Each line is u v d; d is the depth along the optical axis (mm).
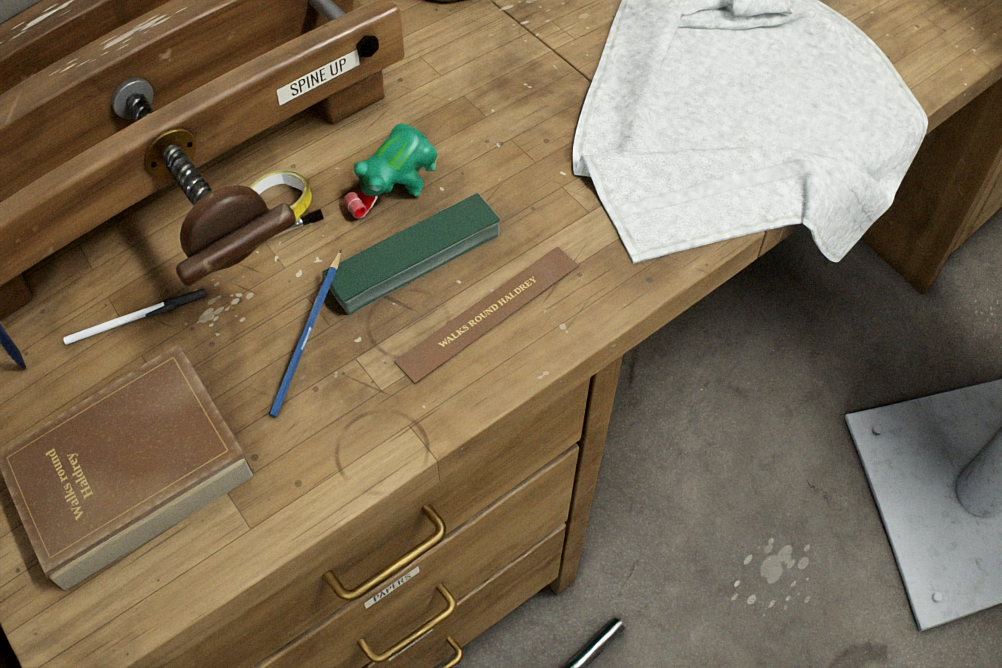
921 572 1651
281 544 762
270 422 823
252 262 916
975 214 1845
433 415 829
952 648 1581
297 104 909
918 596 1626
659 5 1089
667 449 1809
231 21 904
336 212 950
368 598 1055
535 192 967
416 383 846
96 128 881
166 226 941
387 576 928
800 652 1590
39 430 776
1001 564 1653
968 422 1823
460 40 1094
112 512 738
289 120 1021
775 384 1887
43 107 819
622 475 1779
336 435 817
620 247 930
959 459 1778
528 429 1007
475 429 822
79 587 733
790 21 1112
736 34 1104
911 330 1961
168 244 928
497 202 959
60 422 781
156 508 743
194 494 754
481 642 1605
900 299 2005
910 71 1089
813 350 1931
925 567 1656
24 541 753
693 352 1926
